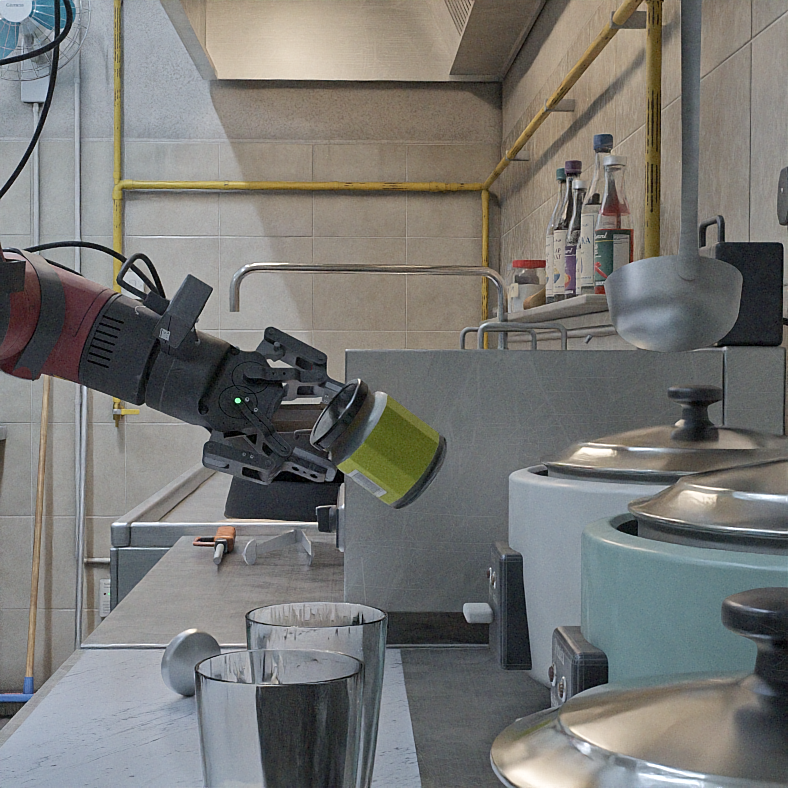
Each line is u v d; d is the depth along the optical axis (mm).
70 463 4692
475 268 3041
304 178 4686
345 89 4688
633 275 914
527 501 1073
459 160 4698
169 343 1148
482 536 1386
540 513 1056
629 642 702
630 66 2496
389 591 1385
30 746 976
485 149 4699
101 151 4667
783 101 1608
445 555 1385
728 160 1842
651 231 2053
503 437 1384
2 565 4695
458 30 4253
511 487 1112
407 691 1150
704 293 901
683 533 710
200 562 1855
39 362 1175
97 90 4667
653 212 2052
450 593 1387
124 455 4695
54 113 4666
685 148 909
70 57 4417
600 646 730
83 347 1184
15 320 1111
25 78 4625
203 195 4680
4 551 4694
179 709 1079
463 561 1386
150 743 985
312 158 4686
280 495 2417
